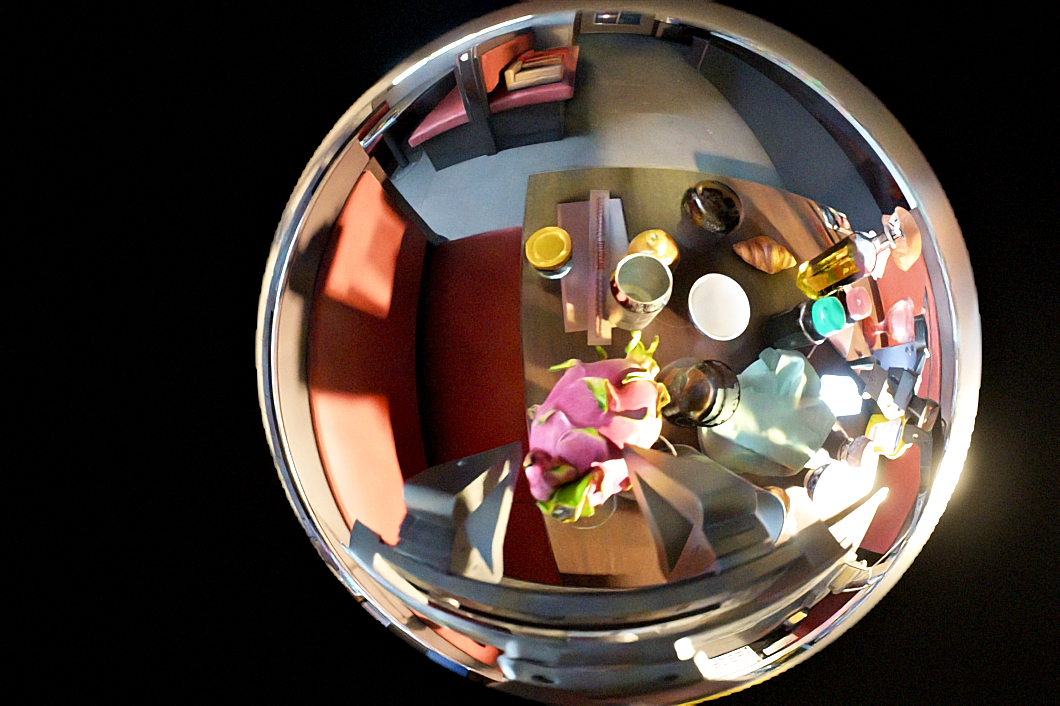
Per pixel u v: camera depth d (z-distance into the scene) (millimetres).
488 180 1185
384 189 317
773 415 366
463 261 659
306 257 114
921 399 134
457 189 1167
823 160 871
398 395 440
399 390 447
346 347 272
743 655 198
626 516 351
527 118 1002
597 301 378
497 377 631
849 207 844
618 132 1290
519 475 606
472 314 644
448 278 649
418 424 511
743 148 1371
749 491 69
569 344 375
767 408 370
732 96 1380
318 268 172
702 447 368
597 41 1728
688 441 371
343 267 242
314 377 172
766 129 1243
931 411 105
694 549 64
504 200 1175
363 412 305
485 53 325
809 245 437
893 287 595
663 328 388
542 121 1057
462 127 890
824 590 226
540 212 396
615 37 1849
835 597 254
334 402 220
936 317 312
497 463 94
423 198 1147
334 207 159
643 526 350
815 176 1016
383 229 353
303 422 116
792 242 432
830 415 372
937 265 222
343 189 163
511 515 589
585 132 1274
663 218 411
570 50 932
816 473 338
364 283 320
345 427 239
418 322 625
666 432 370
